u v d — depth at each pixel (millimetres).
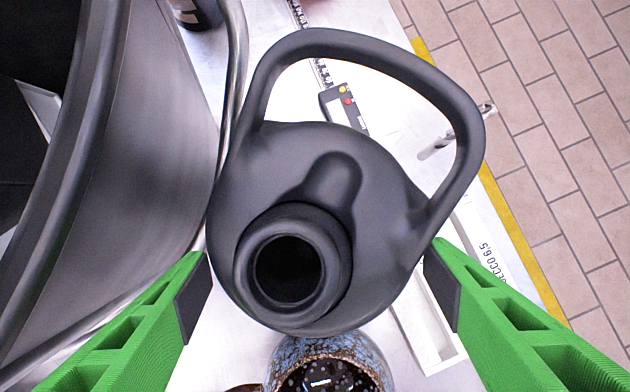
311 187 93
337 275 66
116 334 65
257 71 81
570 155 1166
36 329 91
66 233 62
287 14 348
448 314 77
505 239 315
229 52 108
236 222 90
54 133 65
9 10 248
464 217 293
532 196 1155
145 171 114
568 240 1134
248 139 88
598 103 1182
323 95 320
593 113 1179
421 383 304
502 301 66
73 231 83
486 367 62
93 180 84
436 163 326
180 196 167
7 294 59
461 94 74
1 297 59
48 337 104
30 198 64
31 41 276
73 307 106
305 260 310
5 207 189
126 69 89
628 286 1111
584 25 1216
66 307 101
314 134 93
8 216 200
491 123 1188
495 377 59
